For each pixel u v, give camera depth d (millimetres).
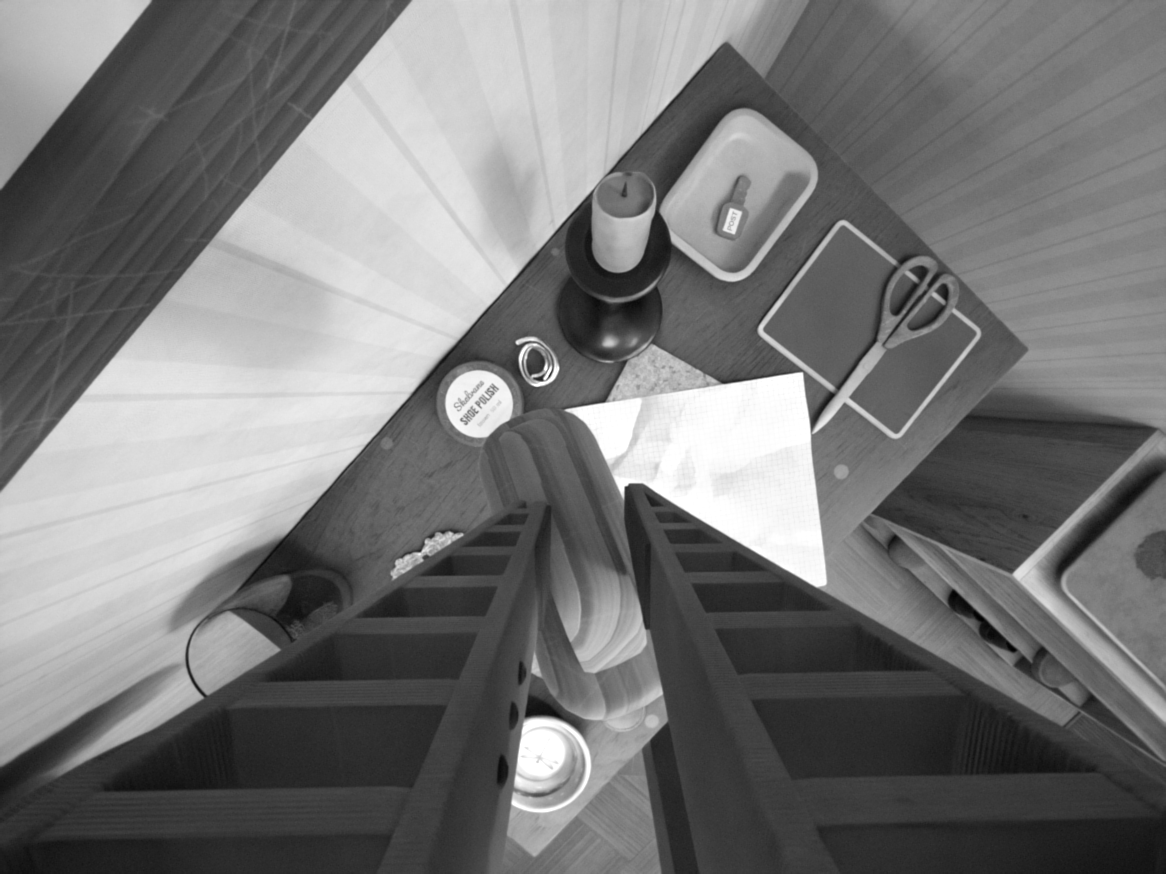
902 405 449
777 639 52
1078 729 1342
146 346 158
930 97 566
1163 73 407
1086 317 647
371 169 182
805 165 412
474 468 451
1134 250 536
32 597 208
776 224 418
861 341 444
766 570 66
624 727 464
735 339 444
